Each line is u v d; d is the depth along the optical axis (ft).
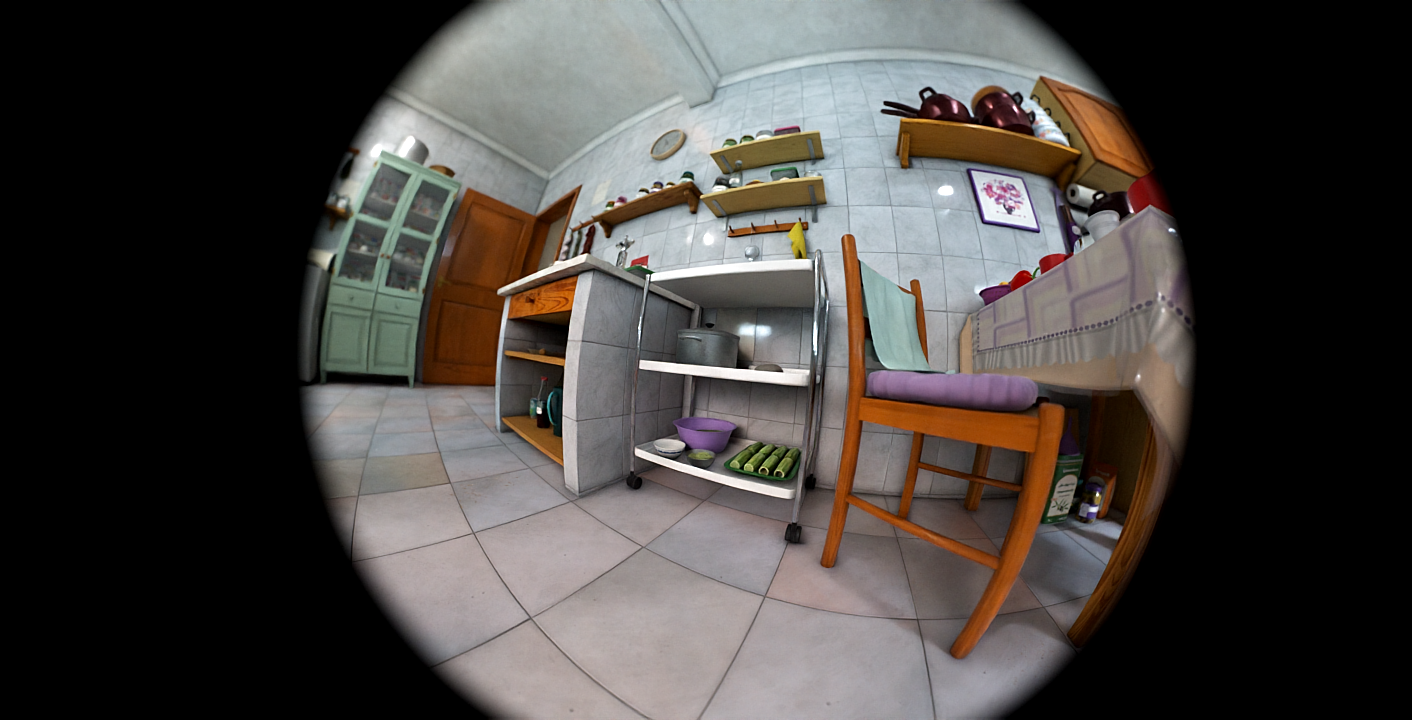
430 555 0.607
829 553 1.551
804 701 0.488
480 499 1.440
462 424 2.844
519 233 6.829
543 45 2.341
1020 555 0.532
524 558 1.071
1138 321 0.353
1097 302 0.645
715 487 2.962
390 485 0.826
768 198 3.435
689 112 4.835
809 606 1.150
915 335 2.237
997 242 2.417
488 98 3.107
